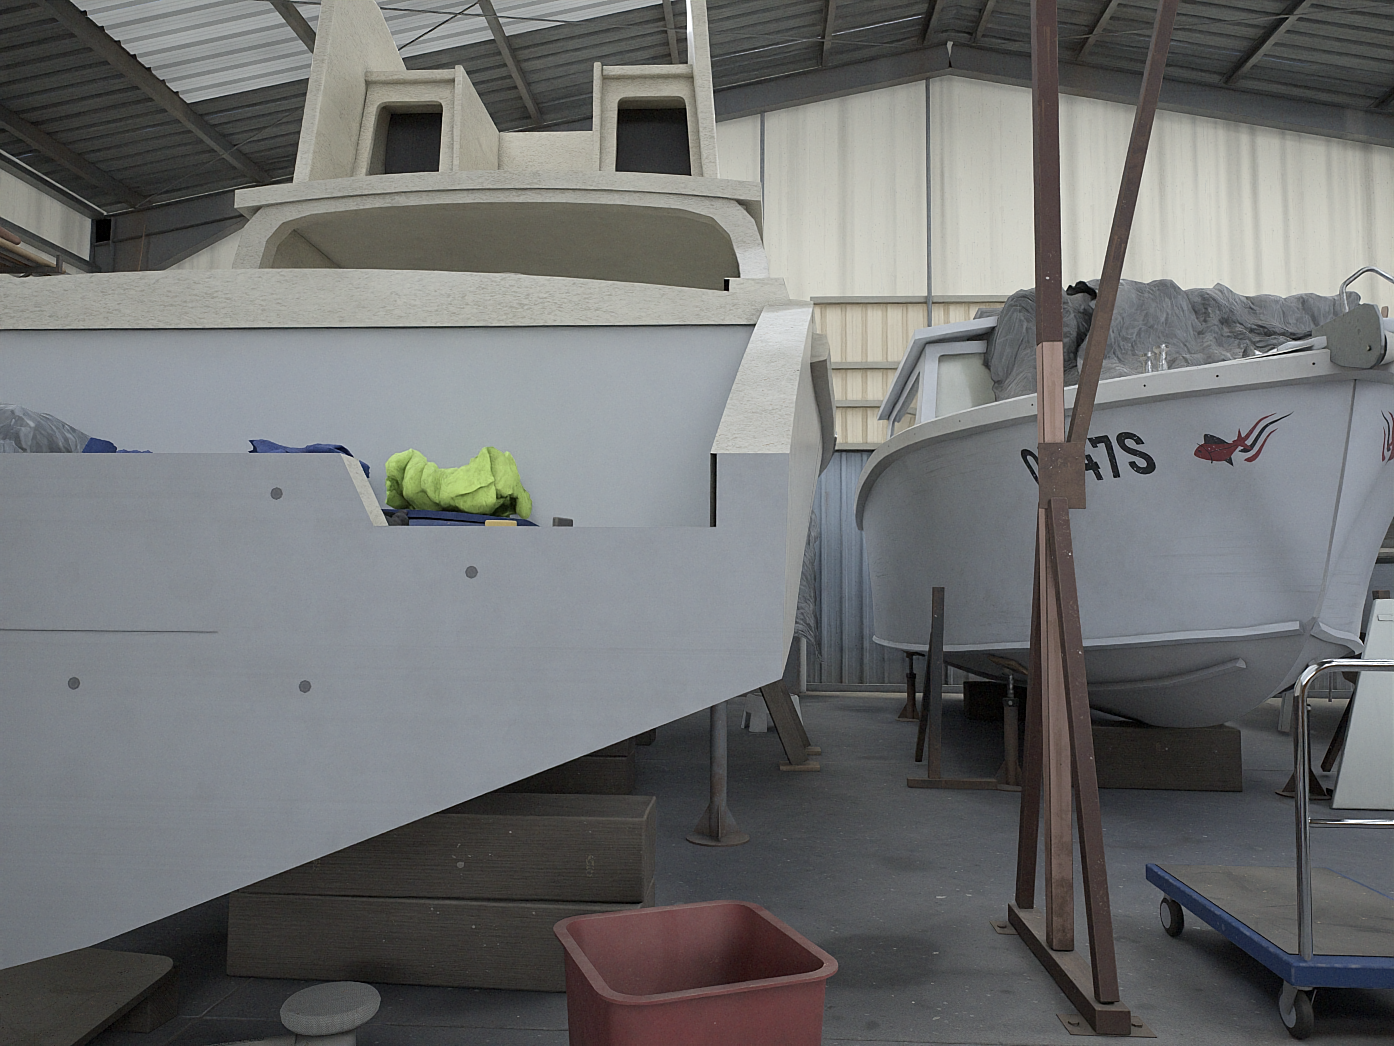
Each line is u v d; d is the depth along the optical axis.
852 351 9.365
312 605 1.091
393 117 4.414
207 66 7.928
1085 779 2.170
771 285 2.107
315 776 1.077
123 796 1.088
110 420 1.852
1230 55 8.971
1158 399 3.295
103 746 1.093
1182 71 9.347
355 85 4.048
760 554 1.068
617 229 3.922
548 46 8.507
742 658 1.061
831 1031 2.020
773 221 9.570
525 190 3.561
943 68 9.380
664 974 1.475
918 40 9.496
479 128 4.339
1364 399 2.963
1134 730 4.604
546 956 2.206
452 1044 1.948
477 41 8.256
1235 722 7.099
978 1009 2.133
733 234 3.520
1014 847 3.513
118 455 1.116
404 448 1.817
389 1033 1.994
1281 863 3.330
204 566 1.101
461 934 2.228
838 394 9.342
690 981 1.487
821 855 3.384
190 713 1.090
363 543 1.093
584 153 4.644
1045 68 2.489
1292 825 3.889
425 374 1.825
